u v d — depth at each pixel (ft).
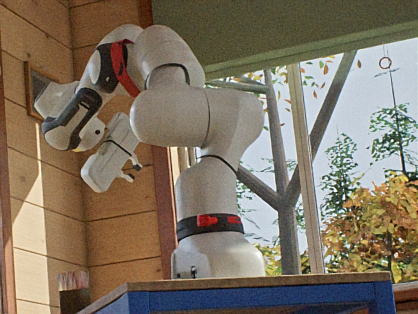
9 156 12.309
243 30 13.314
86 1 14.352
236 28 13.353
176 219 13.338
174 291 5.902
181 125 6.774
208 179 6.713
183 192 6.761
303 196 13.146
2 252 11.740
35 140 12.952
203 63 13.440
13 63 12.763
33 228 12.546
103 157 9.421
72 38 14.336
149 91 6.829
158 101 6.760
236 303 5.974
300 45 13.001
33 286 12.324
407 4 12.593
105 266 13.590
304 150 13.240
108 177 9.423
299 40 13.017
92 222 13.762
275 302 6.034
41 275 12.539
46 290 12.590
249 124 6.908
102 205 13.751
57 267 12.933
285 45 13.073
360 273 6.202
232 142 6.817
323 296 6.116
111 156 9.464
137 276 13.403
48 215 12.938
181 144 6.882
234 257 6.372
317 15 12.985
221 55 13.367
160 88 6.859
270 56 13.122
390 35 12.583
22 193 12.444
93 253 13.682
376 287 6.207
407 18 12.564
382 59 12.499
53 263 12.857
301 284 6.099
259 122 6.949
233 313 7.128
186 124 6.782
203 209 6.676
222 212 6.683
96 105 8.462
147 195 13.540
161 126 6.753
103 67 7.698
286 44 13.071
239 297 5.987
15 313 11.732
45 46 13.611
